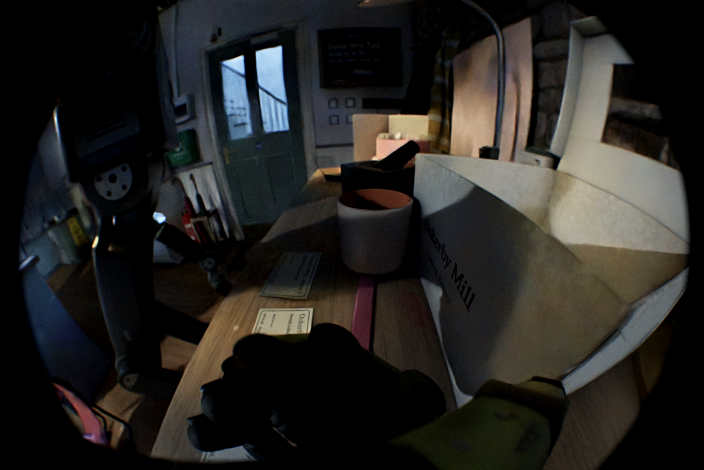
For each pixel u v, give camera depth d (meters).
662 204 0.056
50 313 0.328
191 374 0.118
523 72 0.274
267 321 0.173
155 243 1.571
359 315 0.177
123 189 0.179
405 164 0.409
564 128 0.171
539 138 0.419
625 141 0.160
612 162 0.114
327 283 0.219
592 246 0.153
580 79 0.124
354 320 0.173
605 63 0.074
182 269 1.690
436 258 0.167
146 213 0.253
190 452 0.066
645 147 0.116
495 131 0.267
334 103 1.448
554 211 0.219
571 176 0.178
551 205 0.224
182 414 0.088
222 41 1.047
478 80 0.446
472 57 0.431
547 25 0.206
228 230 2.032
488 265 0.089
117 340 0.221
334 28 1.085
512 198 0.232
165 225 0.467
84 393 0.378
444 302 0.146
